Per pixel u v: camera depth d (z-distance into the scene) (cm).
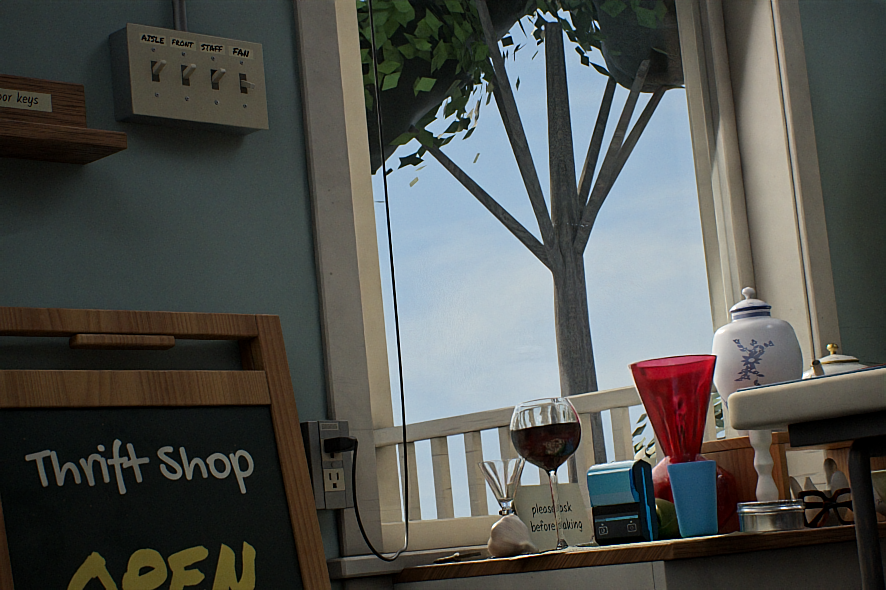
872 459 312.8
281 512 230.5
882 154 355.7
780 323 291.9
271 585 225.7
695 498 249.8
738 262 335.2
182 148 239.6
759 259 337.2
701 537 234.3
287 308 247.2
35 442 209.9
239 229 243.8
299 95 255.0
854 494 206.6
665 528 261.6
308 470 234.9
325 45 258.0
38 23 227.4
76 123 227.3
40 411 211.7
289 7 256.5
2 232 219.1
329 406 248.6
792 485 296.4
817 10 348.4
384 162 272.0
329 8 259.7
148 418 221.5
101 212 229.2
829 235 338.7
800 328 330.4
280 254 248.0
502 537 241.1
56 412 213.1
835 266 338.3
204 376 228.6
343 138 257.4
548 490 265.4
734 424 211.4
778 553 232.7
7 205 220.1
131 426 219.5
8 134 210.8
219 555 222.0
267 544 227.4
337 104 257.7
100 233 228.6
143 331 224.5
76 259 225.6
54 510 208.7
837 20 352.6
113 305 228.2
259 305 244.0
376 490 250.9
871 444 208.0
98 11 234.0
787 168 333.4
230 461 227.7
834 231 340.0
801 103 337.0
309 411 246.9
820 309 330.3
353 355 252.0
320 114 255.2
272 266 246.7
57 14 229.6
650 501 252.5
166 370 225.0
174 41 235.4
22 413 210.0
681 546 217.6
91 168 229.3
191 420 225.8
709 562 223.1
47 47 227.8
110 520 213.2
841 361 306.3
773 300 334.7
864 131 352.6
